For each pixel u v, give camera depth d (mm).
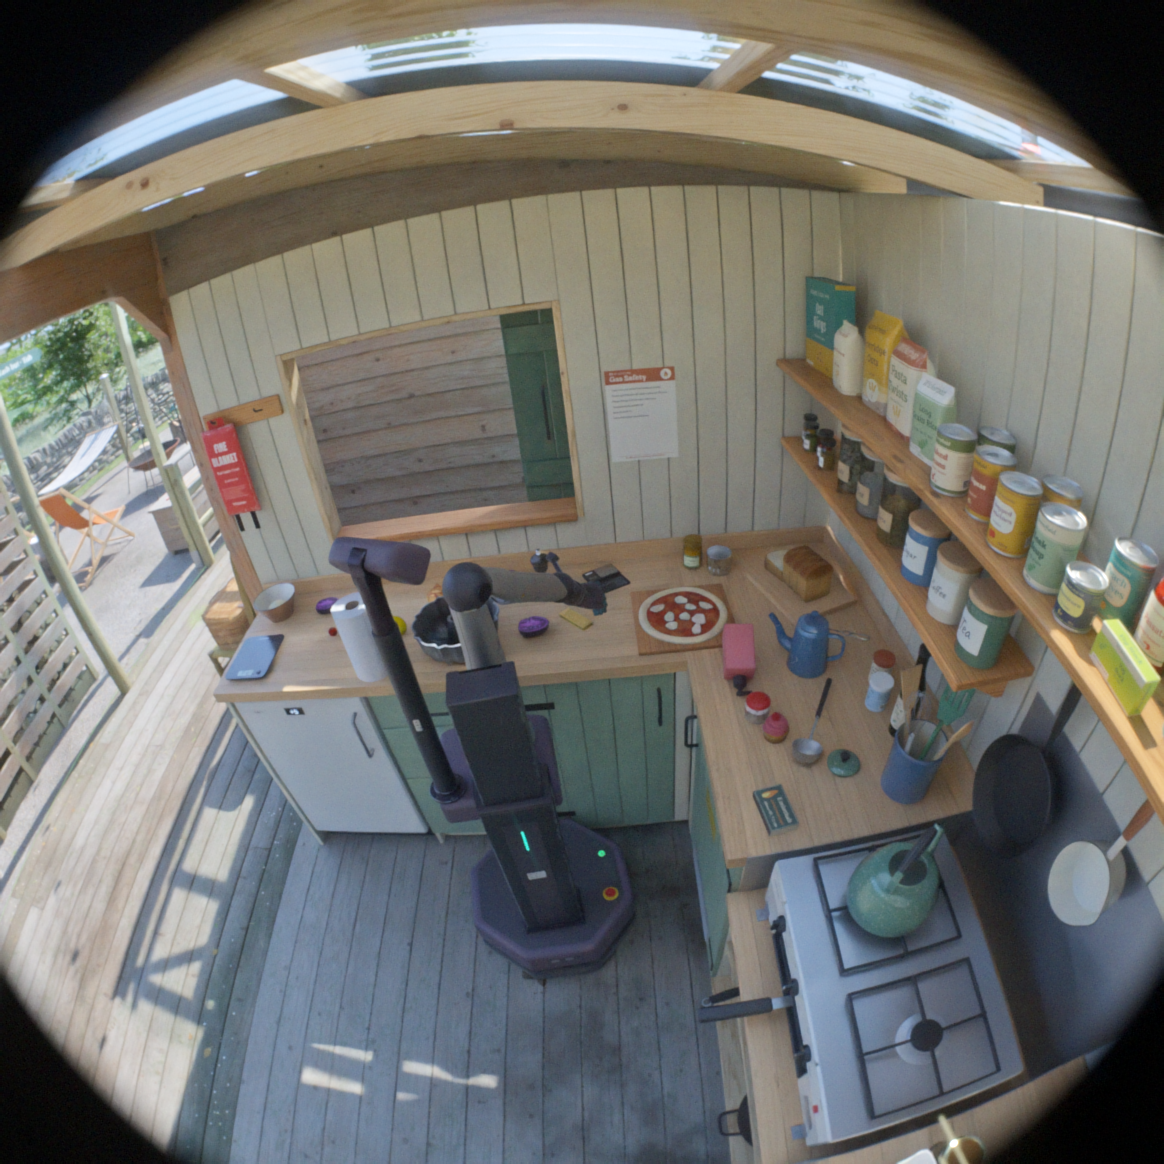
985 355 937
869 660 1554
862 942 916
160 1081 1284
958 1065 661
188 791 2498
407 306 1575
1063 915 636
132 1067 1296
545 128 833
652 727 1828
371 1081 1436
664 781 1990
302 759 1919
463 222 1437
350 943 1880
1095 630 607
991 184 809
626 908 1721
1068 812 777
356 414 2542
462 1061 1514
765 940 1126
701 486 1944
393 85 828
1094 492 699
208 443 1719
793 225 1438
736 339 1656
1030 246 693
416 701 1174
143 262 1310
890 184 1343
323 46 292
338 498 2782
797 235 1455
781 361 1658
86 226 787
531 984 1744
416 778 1971
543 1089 1430
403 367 2423
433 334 2345
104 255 1120
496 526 1983
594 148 1335
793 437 1827
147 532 5295
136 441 9220
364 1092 1399
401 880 2109
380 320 1593
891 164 823
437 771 1292
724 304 1595
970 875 1108
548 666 1685
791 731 1397
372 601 1027
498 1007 1677
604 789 2006
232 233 1369
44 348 9758
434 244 1470
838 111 907
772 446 1860
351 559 986
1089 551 731
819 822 1180
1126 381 568
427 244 1468
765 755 1351
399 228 1432
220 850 2216
